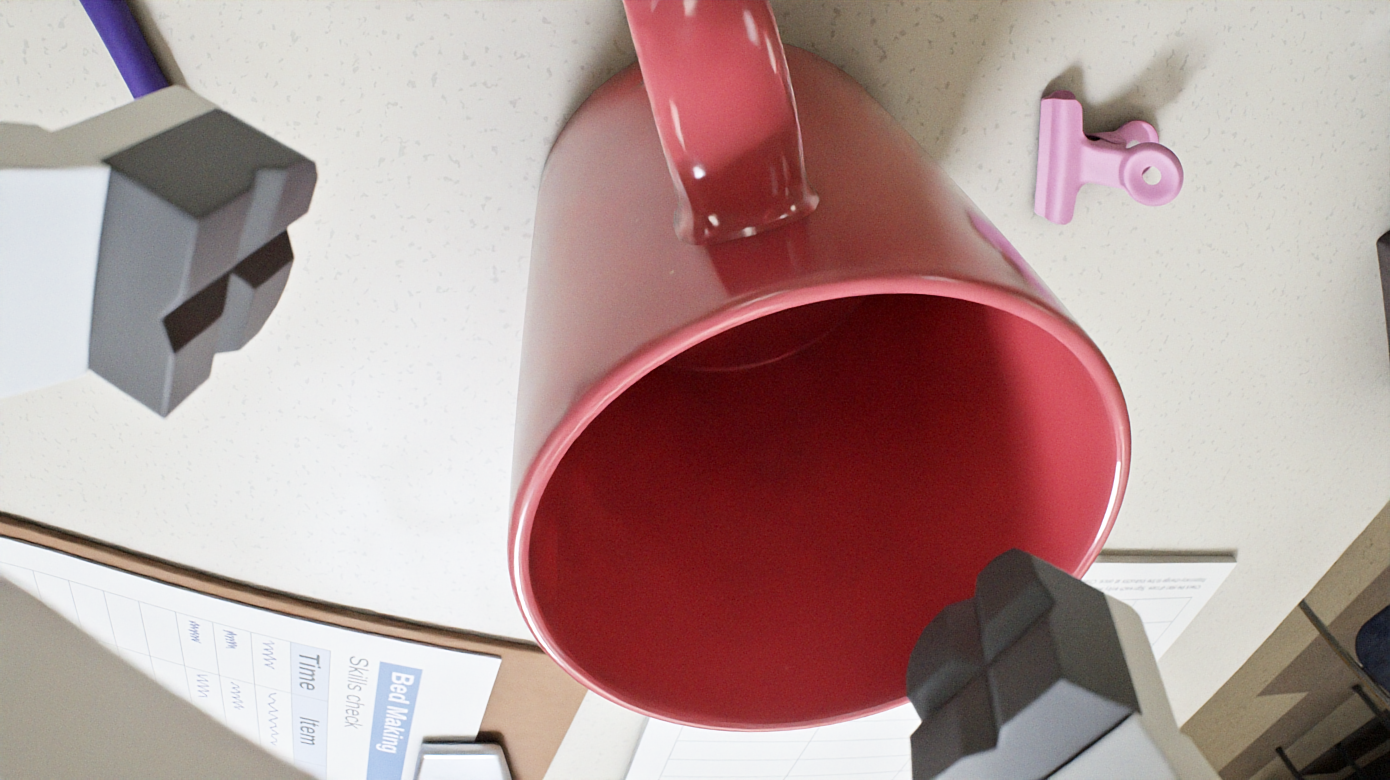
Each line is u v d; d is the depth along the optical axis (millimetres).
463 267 181
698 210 89
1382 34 164
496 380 199
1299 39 164
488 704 272
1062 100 165
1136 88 170
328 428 202
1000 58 165
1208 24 161
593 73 160
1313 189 190
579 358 90
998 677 61
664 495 160
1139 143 177
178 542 220
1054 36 162
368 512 220
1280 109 175
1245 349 221
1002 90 169
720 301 81
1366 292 214
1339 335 223
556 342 99
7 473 199
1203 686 349
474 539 229
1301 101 174
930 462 152
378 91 156
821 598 144
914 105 170
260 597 232
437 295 184
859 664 132
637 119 131
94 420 192
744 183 86
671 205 101
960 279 81
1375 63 169
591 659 114
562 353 96
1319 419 245
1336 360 229
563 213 127
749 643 137
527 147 167
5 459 196
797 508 163
